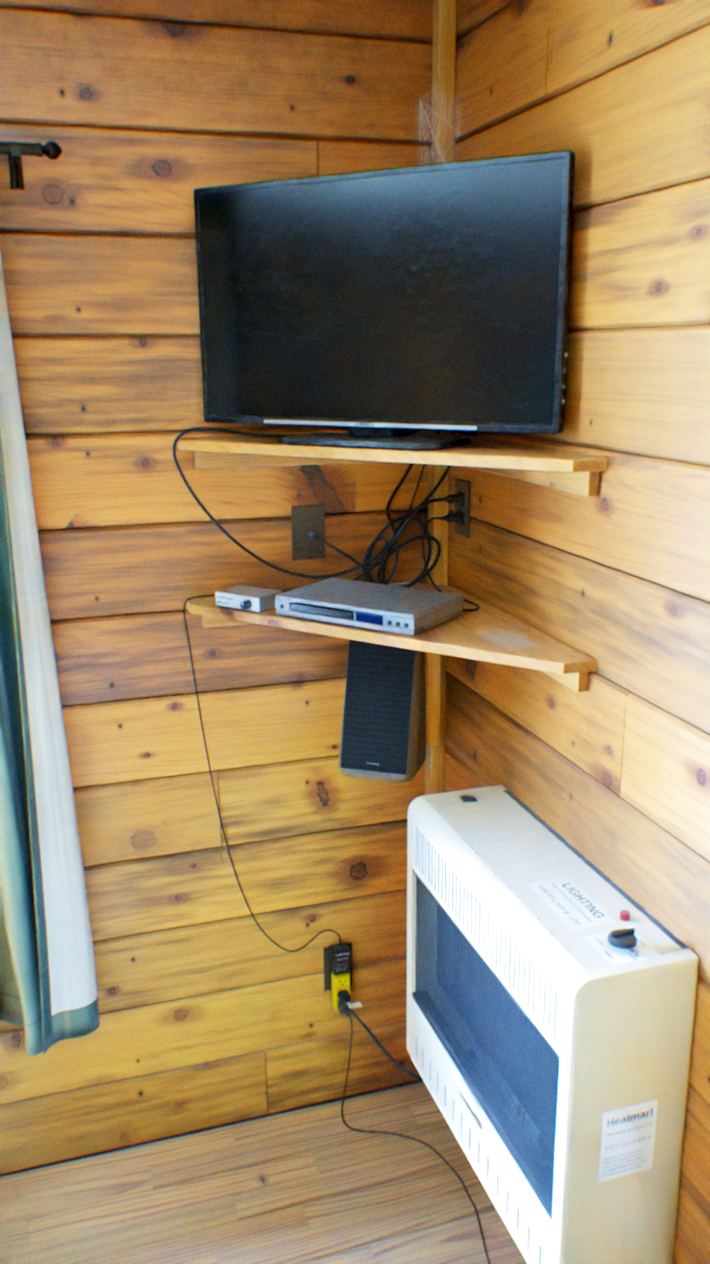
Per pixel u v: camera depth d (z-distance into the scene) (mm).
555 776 1858
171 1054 2382
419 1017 2071
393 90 1998
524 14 1721
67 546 2027
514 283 1650
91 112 1851
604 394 1592
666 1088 1520
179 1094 2415
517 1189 1675
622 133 1485
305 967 2432
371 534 2212
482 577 2082
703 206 1329
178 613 2130
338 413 1864
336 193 1766
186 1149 2402
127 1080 2368
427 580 2272
